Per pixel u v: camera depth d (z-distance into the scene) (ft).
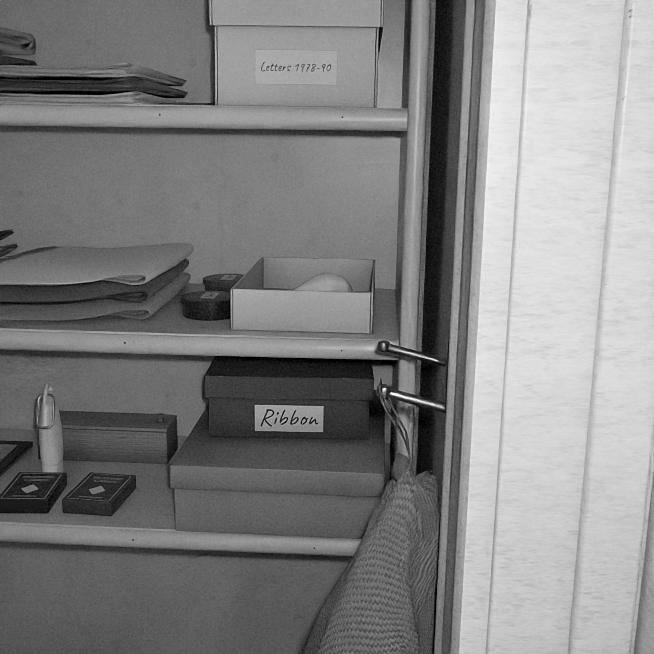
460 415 1.767
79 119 3.133
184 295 3.625
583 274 1.528
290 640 4.815
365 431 3.726
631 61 1.410
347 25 3.067
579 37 1.440
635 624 1.672
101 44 4.159
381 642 2.242
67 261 3.818
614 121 1.467
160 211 4.322
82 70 3.337
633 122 1.431
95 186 4.314
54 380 4.557
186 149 4.246
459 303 1.892
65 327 3.385
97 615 4.854
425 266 4.353
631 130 1.434
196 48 4.136
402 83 4.054
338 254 4.316
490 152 1.510
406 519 2.221
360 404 3.699
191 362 4.489
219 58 3.126
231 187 4.274
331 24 3.069
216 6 3.072
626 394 1.534
